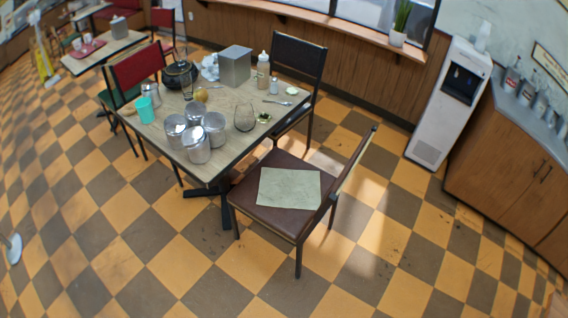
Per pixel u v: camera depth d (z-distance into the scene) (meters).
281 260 1.457
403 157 2.048
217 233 1.551
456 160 1.693
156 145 0.988
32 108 2.419
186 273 1.363
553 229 1.062
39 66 2.684
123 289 1.239
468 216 1.660
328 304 1.284
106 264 1.324
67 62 1.600
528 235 1.297
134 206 1.629
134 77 1.454
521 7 0.891
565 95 0.906
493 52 1.326
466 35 1.414
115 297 1.194
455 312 1.175
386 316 1.220
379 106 2.323
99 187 1.704
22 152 1.881
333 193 0.765
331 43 2.220
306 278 1.387
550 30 0.748
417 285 1.334
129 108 1.129
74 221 1.485
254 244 1.517
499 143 1.225
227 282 1.350
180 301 1.247
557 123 1.068
